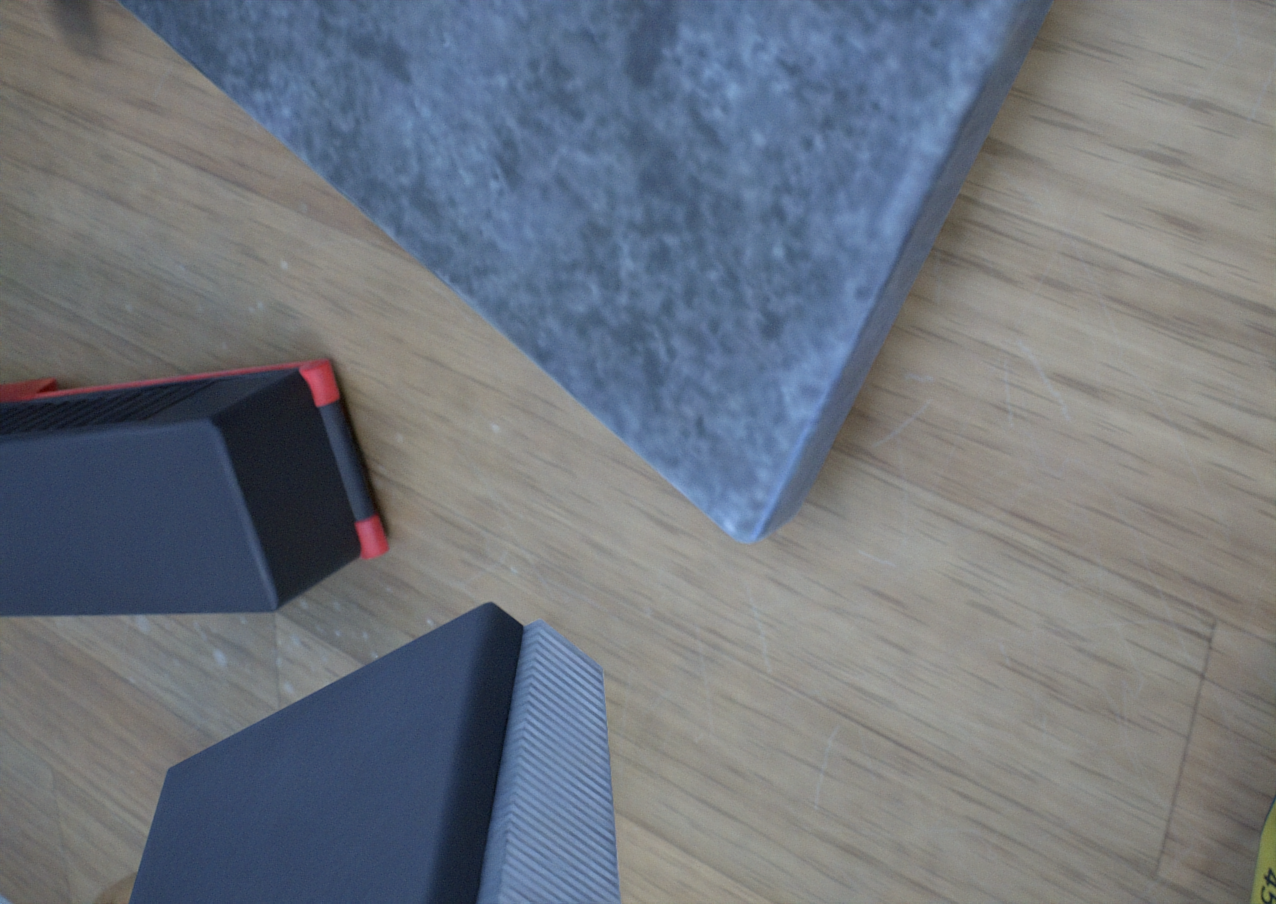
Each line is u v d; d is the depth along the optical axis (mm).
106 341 379
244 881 77
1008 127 242
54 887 483
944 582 275
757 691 305
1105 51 230
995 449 261
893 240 242
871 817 300
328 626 369
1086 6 230
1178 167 230
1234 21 219
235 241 343
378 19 281
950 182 240
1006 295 251
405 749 75
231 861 78
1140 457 248
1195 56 224
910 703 287
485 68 272
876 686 290
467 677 75
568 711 77
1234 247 229
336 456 338
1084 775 272
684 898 335
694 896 333
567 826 74
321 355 340
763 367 261
